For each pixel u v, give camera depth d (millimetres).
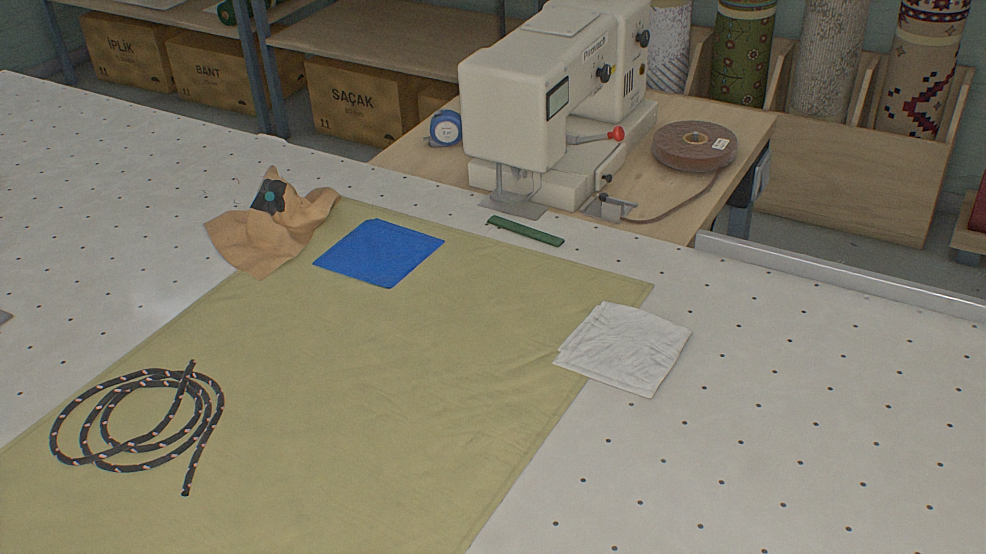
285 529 1093
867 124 3000
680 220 1600
